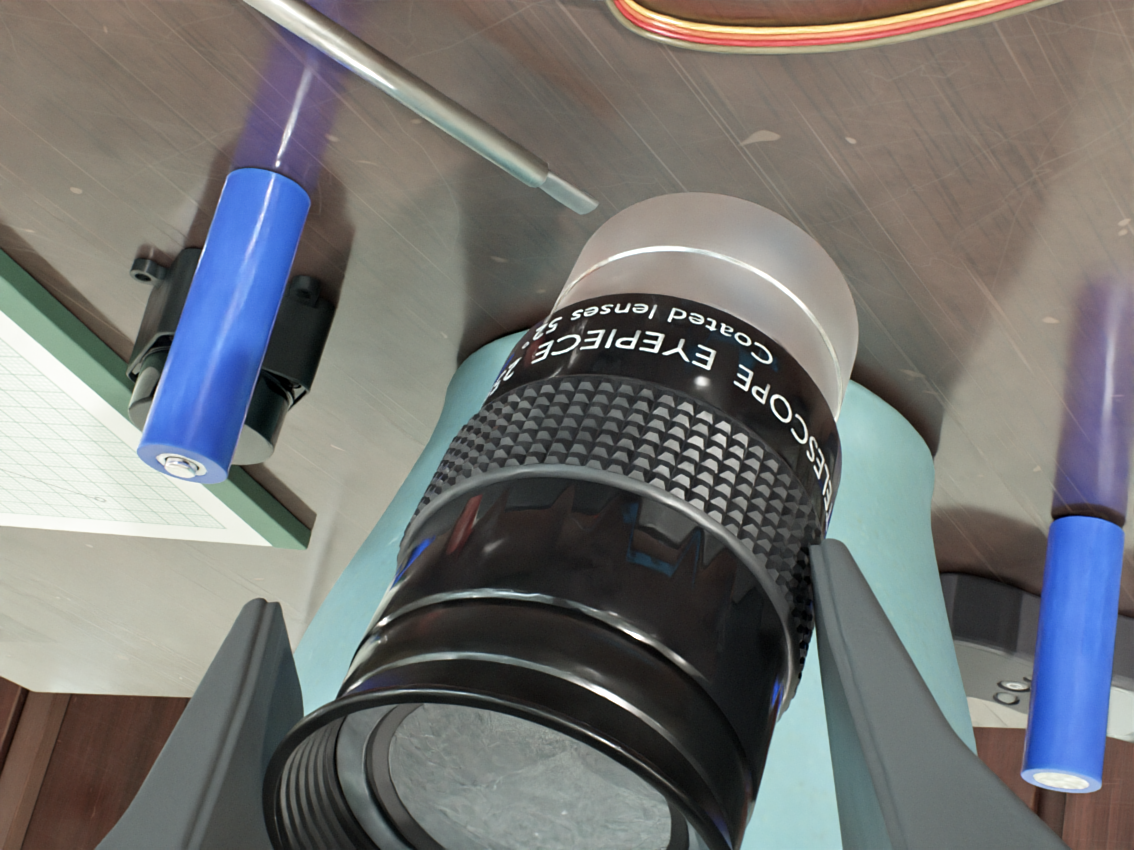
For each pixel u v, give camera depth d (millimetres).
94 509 591
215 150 381
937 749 133
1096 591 444
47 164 402
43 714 2783
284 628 163
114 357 487
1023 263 357
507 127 351
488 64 334
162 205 408
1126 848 1912
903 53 306
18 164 404
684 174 353
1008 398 409
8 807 2729
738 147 341
